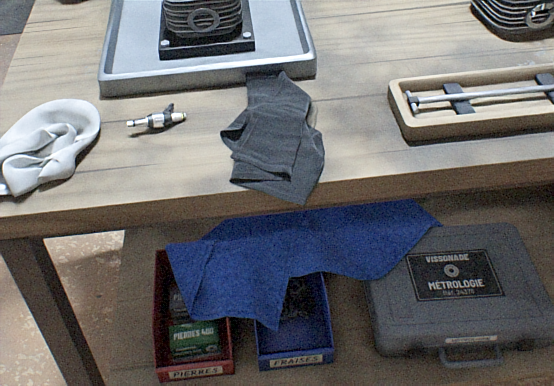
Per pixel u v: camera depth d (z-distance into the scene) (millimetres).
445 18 930
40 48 937
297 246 1298
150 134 763
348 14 957
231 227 1497
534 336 1178
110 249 1715
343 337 1257
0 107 827
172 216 695
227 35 878
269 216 1517
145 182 698
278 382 1193
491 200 1516
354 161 703
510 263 1280
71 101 753
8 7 2856
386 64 847
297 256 1284
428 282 1256
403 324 1186
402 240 1338
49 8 1035
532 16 856
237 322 1299
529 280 1244
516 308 1199
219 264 1263
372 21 936
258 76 821
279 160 696
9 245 747
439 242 1334
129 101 819
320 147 718
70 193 692
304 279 1354
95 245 1730
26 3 2875
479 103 751
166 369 1167
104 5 1031
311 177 678
